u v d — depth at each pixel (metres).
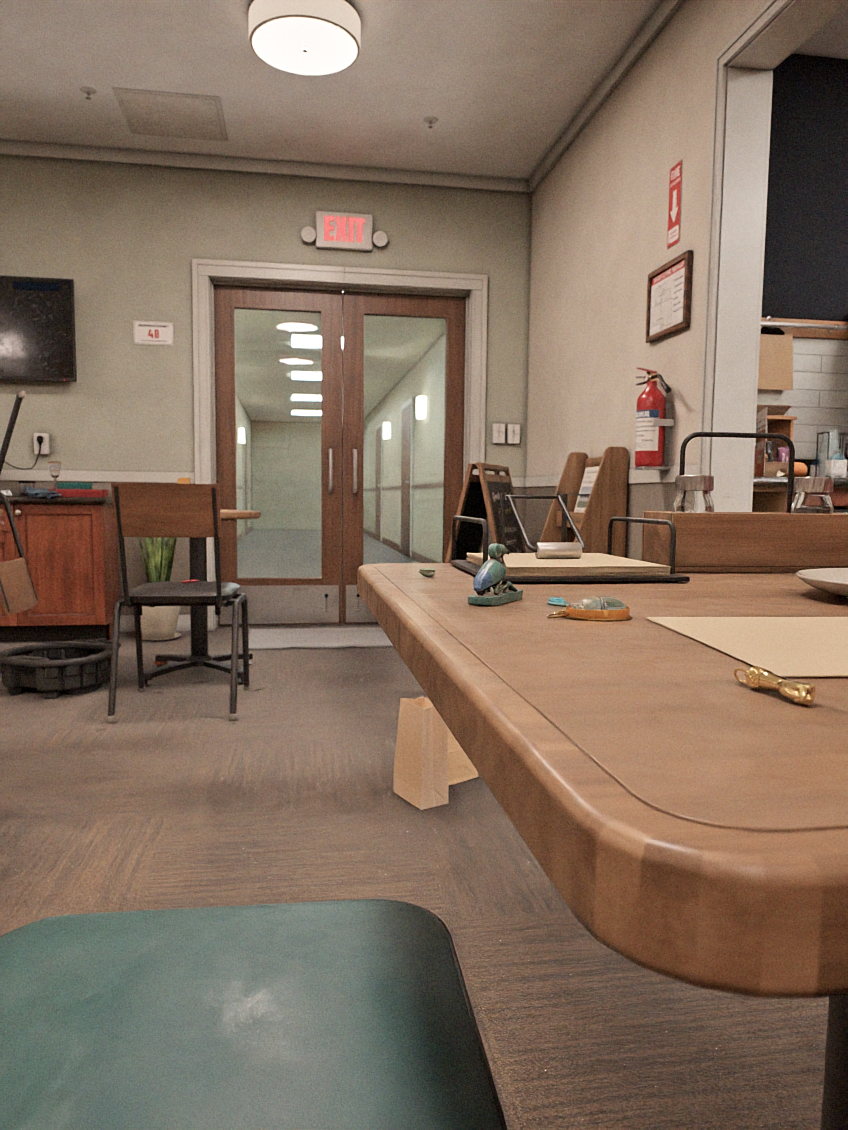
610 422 3.765
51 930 0.669
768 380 3.581
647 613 0.529
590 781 0.217
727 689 0.320
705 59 2.888
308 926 0.669
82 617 4.429
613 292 3.723
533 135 4.333
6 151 4.469
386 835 1.978
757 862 0.171
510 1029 1.262
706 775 0.220
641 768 0.225
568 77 3.731
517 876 1.771
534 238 4.929
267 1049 0.509
